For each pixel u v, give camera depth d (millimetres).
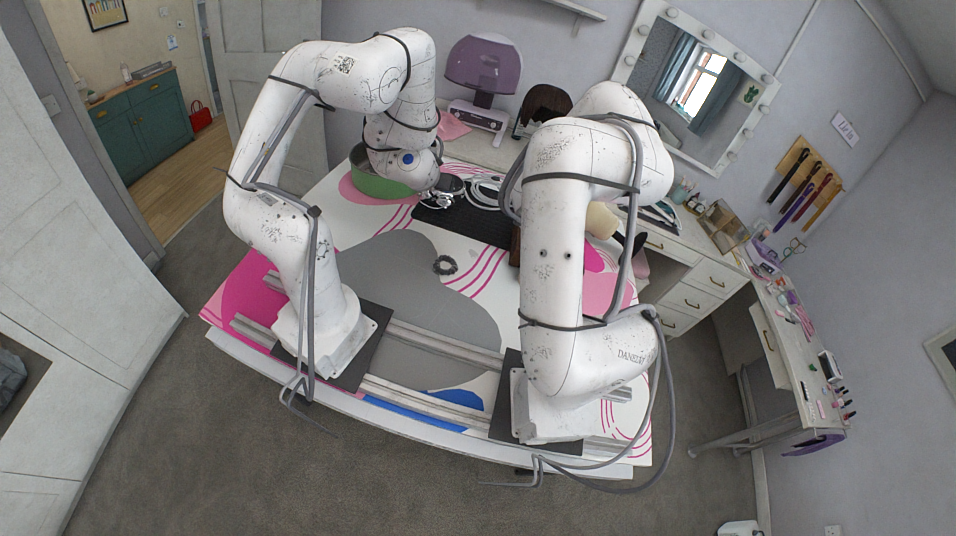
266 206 267
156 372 847
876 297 722
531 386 428
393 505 881
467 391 510
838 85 642
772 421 821
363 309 526
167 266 1186
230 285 508
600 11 904
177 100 1590
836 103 704
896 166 607
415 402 447
